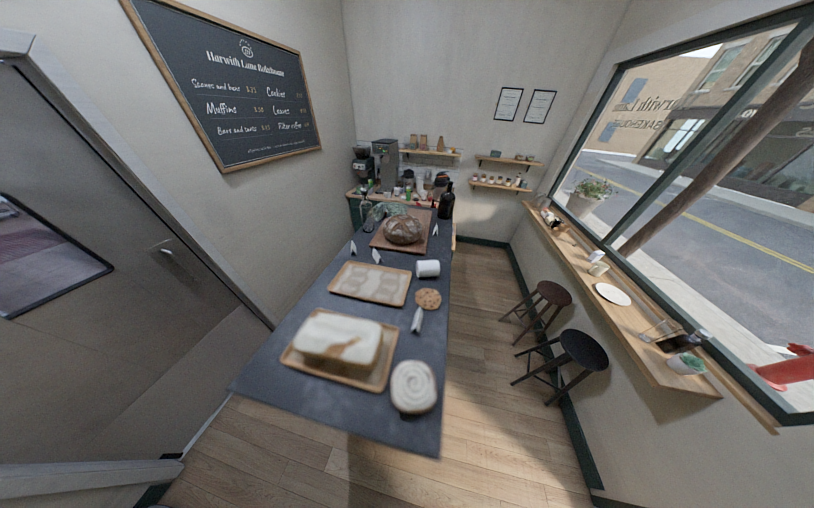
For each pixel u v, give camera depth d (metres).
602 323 1.239
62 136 0.595
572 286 1.575
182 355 1.055
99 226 0.705
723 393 0.674
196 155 0.930
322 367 0.411
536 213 2.017
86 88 0.594
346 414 0.350
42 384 0.627
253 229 1.324
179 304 1.008
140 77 0.703
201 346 1.149
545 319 1.855
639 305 1.031
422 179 2.568
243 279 1.310
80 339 0.699
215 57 0.911
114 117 0.663
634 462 0.904
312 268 2.108
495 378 1.592
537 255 2.214
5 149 0.510
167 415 1.016
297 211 1.726
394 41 1.834
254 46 1.077
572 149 1.920
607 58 1.545
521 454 1.212
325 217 2.187
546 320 1.836
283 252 1.644
